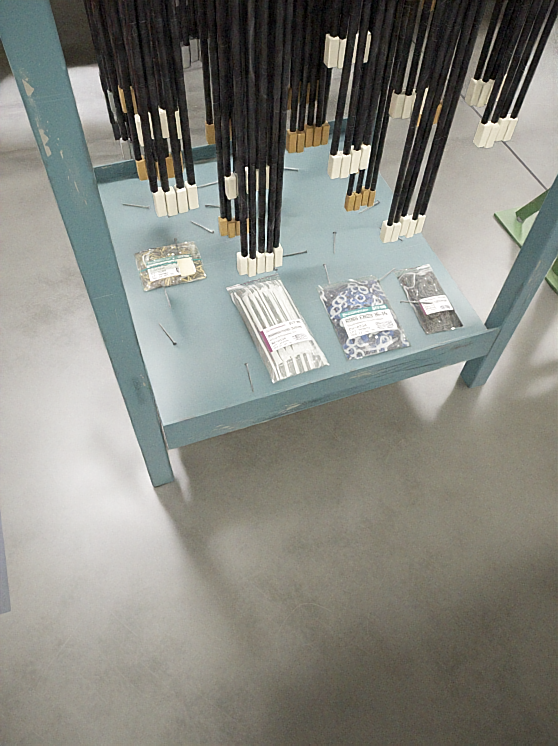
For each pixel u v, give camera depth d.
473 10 0.562
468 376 1.070
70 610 0.856
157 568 0.892
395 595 0.880
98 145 1.436
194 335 0.944
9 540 0.908
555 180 0.747
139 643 0.835
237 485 0.968
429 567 0.904
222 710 0.793
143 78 0.510
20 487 0.955
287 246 1.058
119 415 1.032
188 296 0.988
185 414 0.865
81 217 0.515
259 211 0.677
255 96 0.603
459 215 1.336
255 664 0.824
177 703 0.796
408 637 0.849
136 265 1.022
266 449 1.005
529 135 1.507
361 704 0.801
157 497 0.953
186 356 0.921
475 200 1.366
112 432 1.014
